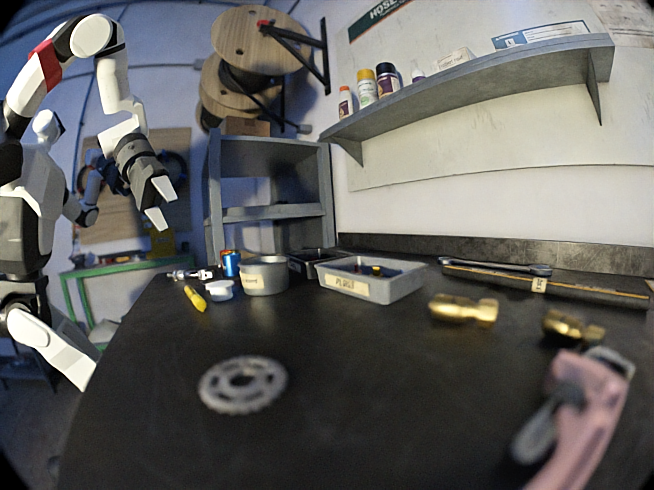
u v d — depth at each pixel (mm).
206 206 1200
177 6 1058
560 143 278
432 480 59
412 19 466
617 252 198
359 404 124
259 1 1517
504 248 425
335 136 700
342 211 945
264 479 65
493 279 307
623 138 146
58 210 292
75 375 241
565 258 304
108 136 274
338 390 140
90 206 564
